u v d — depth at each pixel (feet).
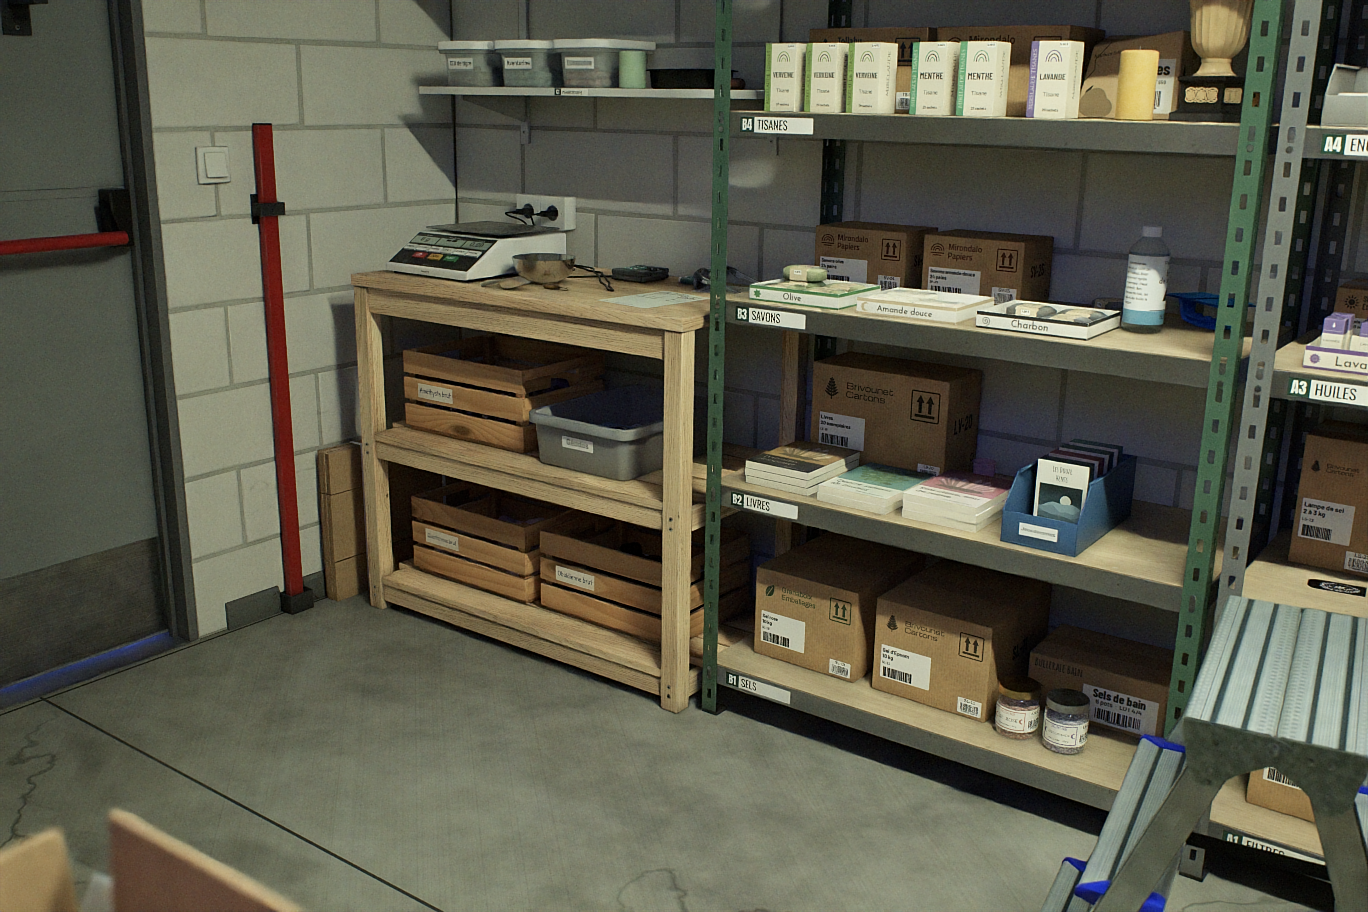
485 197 11.468
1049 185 8.452
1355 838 4.166
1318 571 7.242
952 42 7.408
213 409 10.019
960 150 8.764
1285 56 7.465
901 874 7.302
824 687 8.719
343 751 8.564
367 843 7.517
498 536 10.309
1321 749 4.148
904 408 8.768
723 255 8.293
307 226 10.438
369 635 10.404
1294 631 5.067
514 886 7.134
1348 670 4.722
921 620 8.370
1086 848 7.580
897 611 8.466
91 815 7.745
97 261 9.293
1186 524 8.023
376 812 7.844
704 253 10.194
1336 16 7.152
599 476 9.415
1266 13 6.143
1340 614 5.236
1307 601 6.799
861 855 7.481
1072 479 7.642
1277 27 6.128
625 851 7.485
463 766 8.402
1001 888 7.183
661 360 10.675
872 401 8.904
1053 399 8.746
